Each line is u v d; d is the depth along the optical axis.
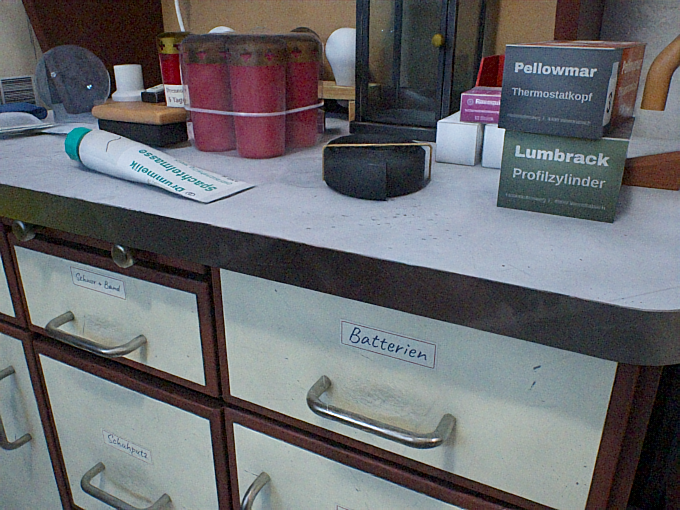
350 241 0.380
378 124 0.709
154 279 0.503
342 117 0.856
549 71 0.394
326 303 0.420
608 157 0.401
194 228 0.416
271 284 0.438
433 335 0.386
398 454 0.439
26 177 0.532
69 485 0.713
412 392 0.410
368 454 0.462
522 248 0.369
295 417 0.476
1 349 0.673
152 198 0.469
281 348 0.456
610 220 0.415
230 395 0.508
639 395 0.353
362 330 0.412
